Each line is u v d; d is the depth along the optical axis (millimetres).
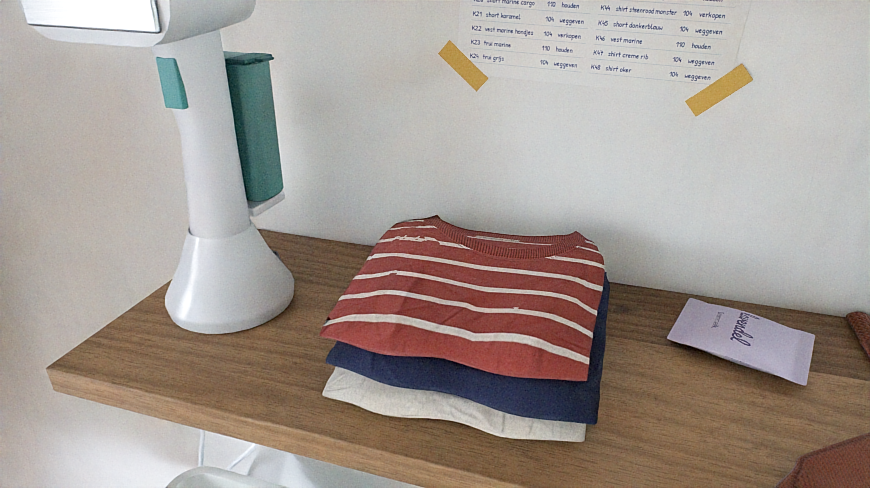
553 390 330
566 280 393
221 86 400
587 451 340
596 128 469
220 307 435
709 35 416
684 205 475
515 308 360
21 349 847
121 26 314
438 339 339
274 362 412
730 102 432
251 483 692
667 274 504
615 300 490
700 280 498
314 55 514
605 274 472
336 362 366
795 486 314
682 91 437
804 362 400
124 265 705
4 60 622
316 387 389
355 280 406
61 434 916
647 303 487
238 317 438
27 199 706
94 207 677
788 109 423
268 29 517
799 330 435
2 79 635
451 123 504
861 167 425
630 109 455
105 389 394
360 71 508
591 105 463
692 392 387
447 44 474
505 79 474
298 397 380
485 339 337
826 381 398
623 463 332
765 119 430
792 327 457
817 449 343
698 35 418
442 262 412
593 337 383
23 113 647
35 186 692
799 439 350
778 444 346
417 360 350
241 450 795
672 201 476
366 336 345
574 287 388
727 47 416
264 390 385
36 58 608
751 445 345
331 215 583
